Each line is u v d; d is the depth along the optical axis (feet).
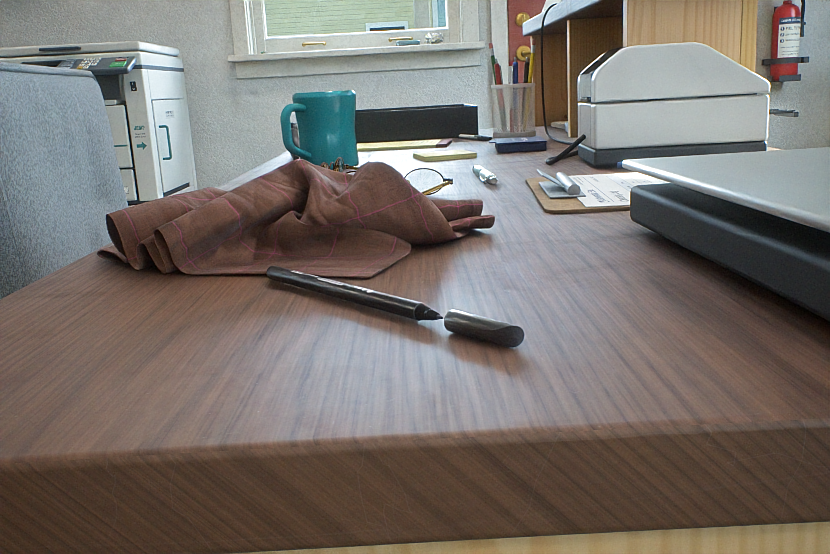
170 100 10.658
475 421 0.825
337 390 0.932
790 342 1.010
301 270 1.547
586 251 1.605
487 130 5.973
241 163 11.964
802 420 0.798
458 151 3.926
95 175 3.364
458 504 0.810
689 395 0.861
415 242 1.719
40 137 2.776
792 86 11.809
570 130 4.750
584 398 0.869
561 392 0.889
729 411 0.816
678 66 2.931
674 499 0.812
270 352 1.084
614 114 2.977
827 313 1.011
